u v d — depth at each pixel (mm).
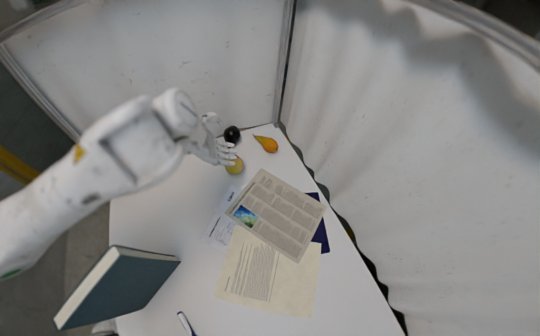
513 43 67
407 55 205
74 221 141
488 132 131
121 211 472
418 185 255
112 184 149
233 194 547
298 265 424
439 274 216
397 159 277
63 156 1022
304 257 437
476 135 147
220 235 465
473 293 152
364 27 245
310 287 388
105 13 233
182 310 331
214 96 549
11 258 81
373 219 390
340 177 488
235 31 416
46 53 209
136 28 294
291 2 366
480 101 130
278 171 613
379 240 366
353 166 416
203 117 355
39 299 549
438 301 213
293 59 516
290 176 602
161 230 455
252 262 424
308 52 416
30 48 180
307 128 578
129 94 412
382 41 231
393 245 326
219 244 449
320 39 359
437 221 217
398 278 319
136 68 360
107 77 345
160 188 540
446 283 201
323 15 316
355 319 330
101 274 176
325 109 435
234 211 512
